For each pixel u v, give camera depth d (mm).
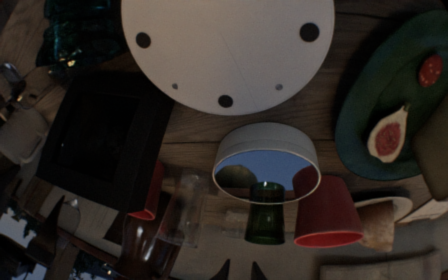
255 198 257
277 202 255
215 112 145
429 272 230
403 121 121
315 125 181
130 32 101
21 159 227
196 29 95
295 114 176
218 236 587
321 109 163
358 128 146
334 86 140
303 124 184
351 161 181
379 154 142
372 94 116
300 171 184
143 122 149
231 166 202
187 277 511
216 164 206
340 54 117
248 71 111
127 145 144
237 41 96
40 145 256
